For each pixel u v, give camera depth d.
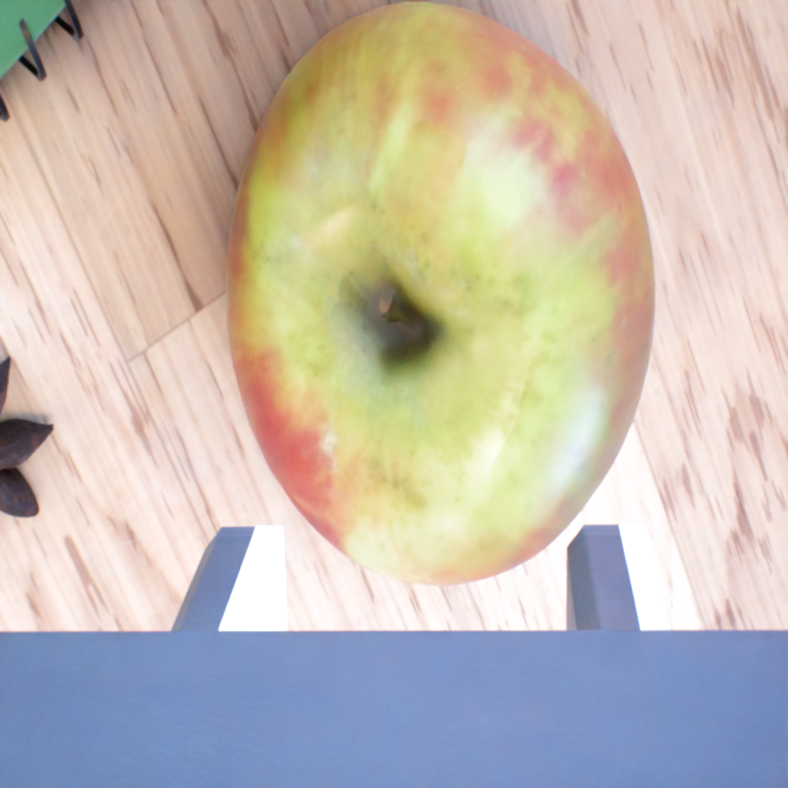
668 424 0.372
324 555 0.359
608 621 0.182
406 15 0.296
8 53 0.305
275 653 0.145
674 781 0.128
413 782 0.129
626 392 0.296
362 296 0.293
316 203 0.287
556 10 0.342
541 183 0.282
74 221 0.328
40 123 0.322
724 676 0.140
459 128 0.281
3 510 0.331
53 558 0.344
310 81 0.293
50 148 0.323
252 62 0.329
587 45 0.345
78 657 0.146
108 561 0.347
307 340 0.291
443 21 0.295
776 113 0.360
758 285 0.369
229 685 0.141
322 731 0.135
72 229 0.328
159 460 0.345
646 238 0.301
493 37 0.295
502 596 0.372
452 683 0.140
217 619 0.184
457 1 0.336
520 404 0.285
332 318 0.291
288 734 0.135
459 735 0.134
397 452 0.288
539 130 0.285
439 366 0.288
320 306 0.291
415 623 0.369
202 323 0.340
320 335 0.291
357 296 0.293
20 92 0.319
